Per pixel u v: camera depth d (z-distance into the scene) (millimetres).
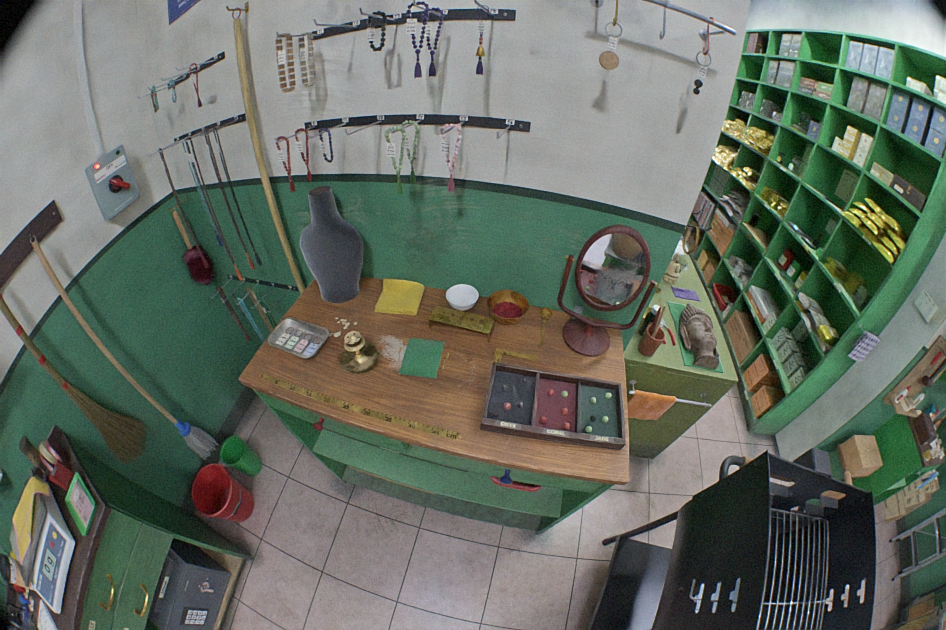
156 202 705
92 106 265
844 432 925
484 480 961
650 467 1378
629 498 1276
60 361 383
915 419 544
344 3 365
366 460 976
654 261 672
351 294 831
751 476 412
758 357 1549
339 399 630
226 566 823
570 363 728
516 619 925
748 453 1390
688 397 1009
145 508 547
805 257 1343
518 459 569
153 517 538
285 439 1374
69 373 422
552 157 565
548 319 822
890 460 661
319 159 651
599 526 1193
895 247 507
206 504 940
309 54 407
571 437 573
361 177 676
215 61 429
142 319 754
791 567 447
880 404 716
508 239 728
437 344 740
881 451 754
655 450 1336
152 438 812
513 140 556
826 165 960
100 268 526
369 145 612
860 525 291
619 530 1175
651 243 643
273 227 837
